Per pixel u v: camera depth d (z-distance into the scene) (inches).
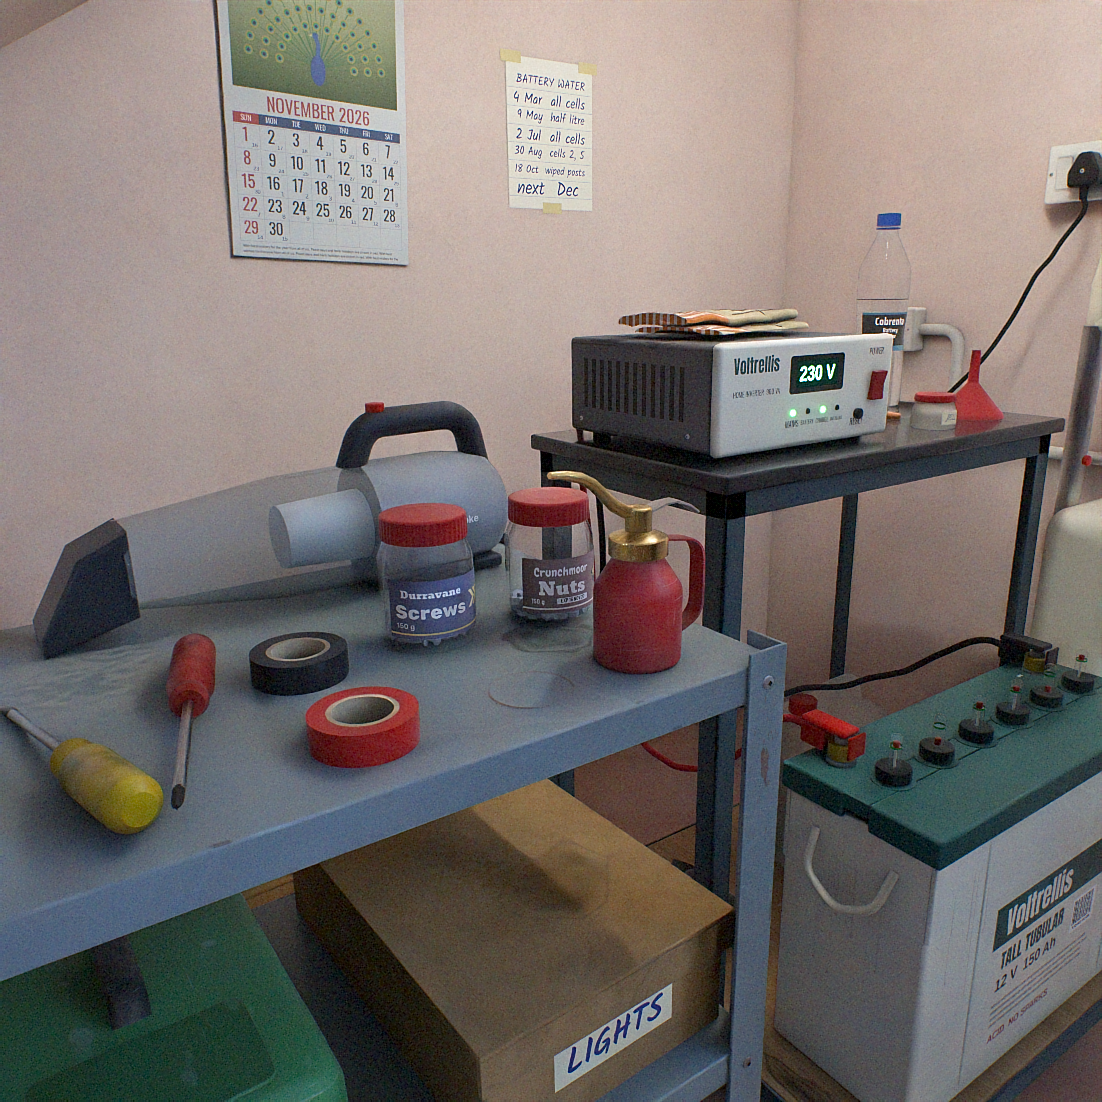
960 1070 39.76
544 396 67.05
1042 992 43.29
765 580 86.02
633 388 41.83
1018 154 60.81
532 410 66.71
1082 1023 44.61
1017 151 60.83
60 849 16.38
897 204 68.71
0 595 49.52
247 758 19.49
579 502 26.23
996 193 62.45
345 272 56.51
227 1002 21.62
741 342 37.78
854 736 38.94
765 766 24.90
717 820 40.98
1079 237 58.57
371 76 54.51
